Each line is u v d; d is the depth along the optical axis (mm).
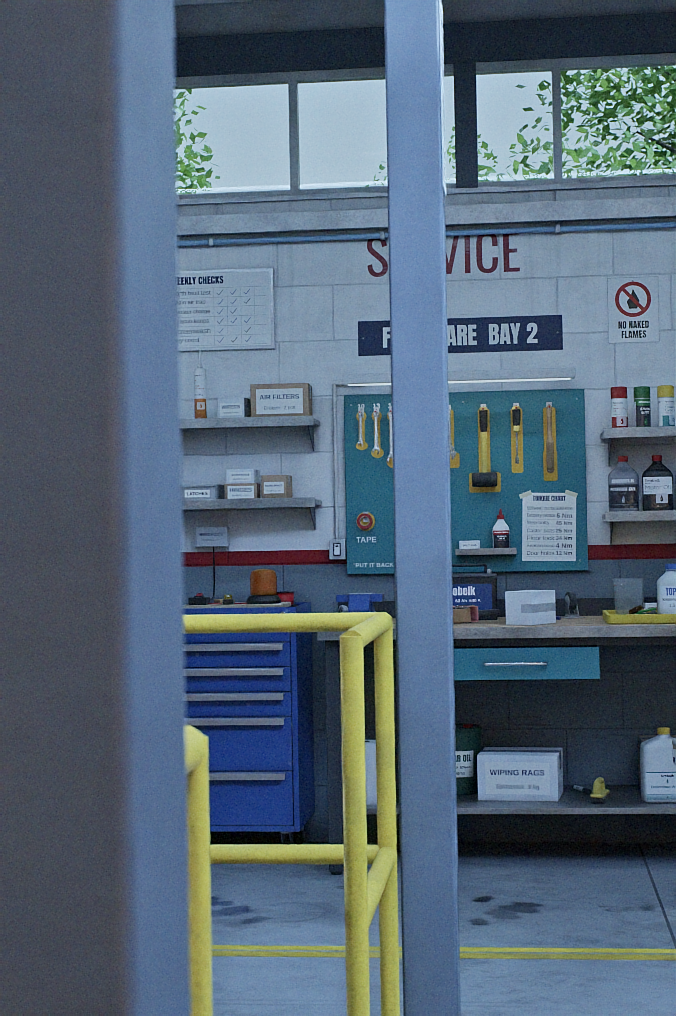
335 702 6074
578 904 5520
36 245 685
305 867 6220
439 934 3591
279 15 6857
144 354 718
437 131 3617
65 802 680
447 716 3596
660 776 6111
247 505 6551
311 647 6717
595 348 6636
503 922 5285
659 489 6443
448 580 3602
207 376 6804
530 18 6746
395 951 3562
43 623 682
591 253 6643
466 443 6656
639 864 6160
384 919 3561
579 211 6601
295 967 4782
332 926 5274
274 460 6769
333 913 5455
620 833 6597
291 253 6774
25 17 687
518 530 6628
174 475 775
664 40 6649
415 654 3606
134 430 697
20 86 687
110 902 678
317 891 5797
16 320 685
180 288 6808
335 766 6071
